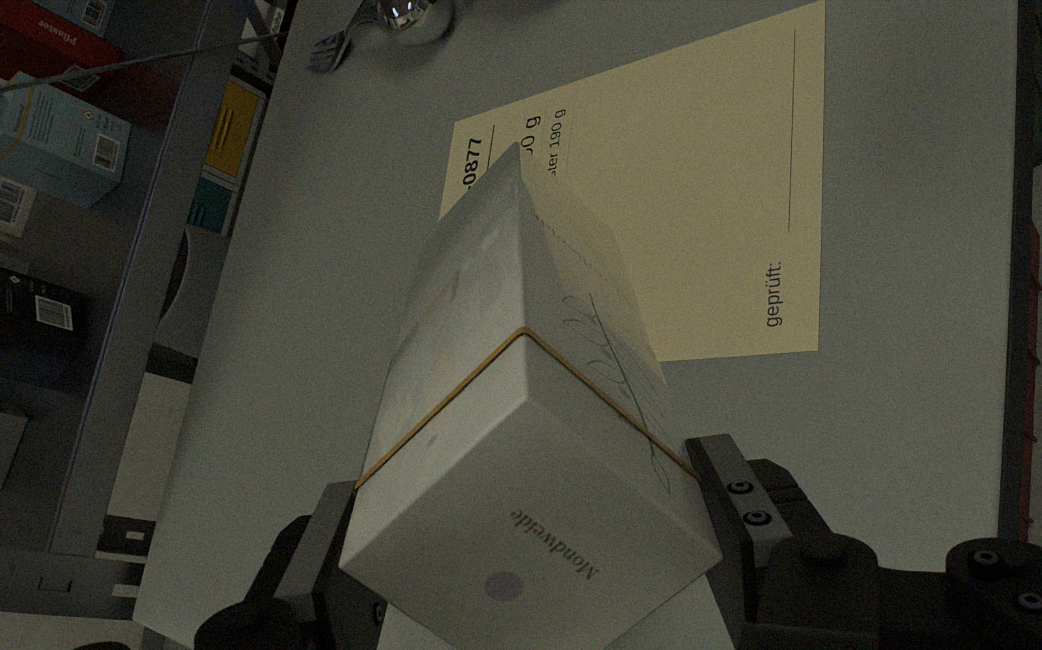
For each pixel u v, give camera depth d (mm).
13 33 661
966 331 271
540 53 450
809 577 95
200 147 620
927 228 289
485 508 110
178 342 1856
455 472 108
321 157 566
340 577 118
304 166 577
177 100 607
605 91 409
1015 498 264
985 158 283
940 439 267
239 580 488
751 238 333
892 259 294
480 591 116
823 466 289
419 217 476
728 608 121
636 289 362
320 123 580
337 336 494
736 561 110
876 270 297
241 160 2436
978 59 294
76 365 583
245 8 649
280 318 540
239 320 573
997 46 291
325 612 109
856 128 318
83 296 612
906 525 266
